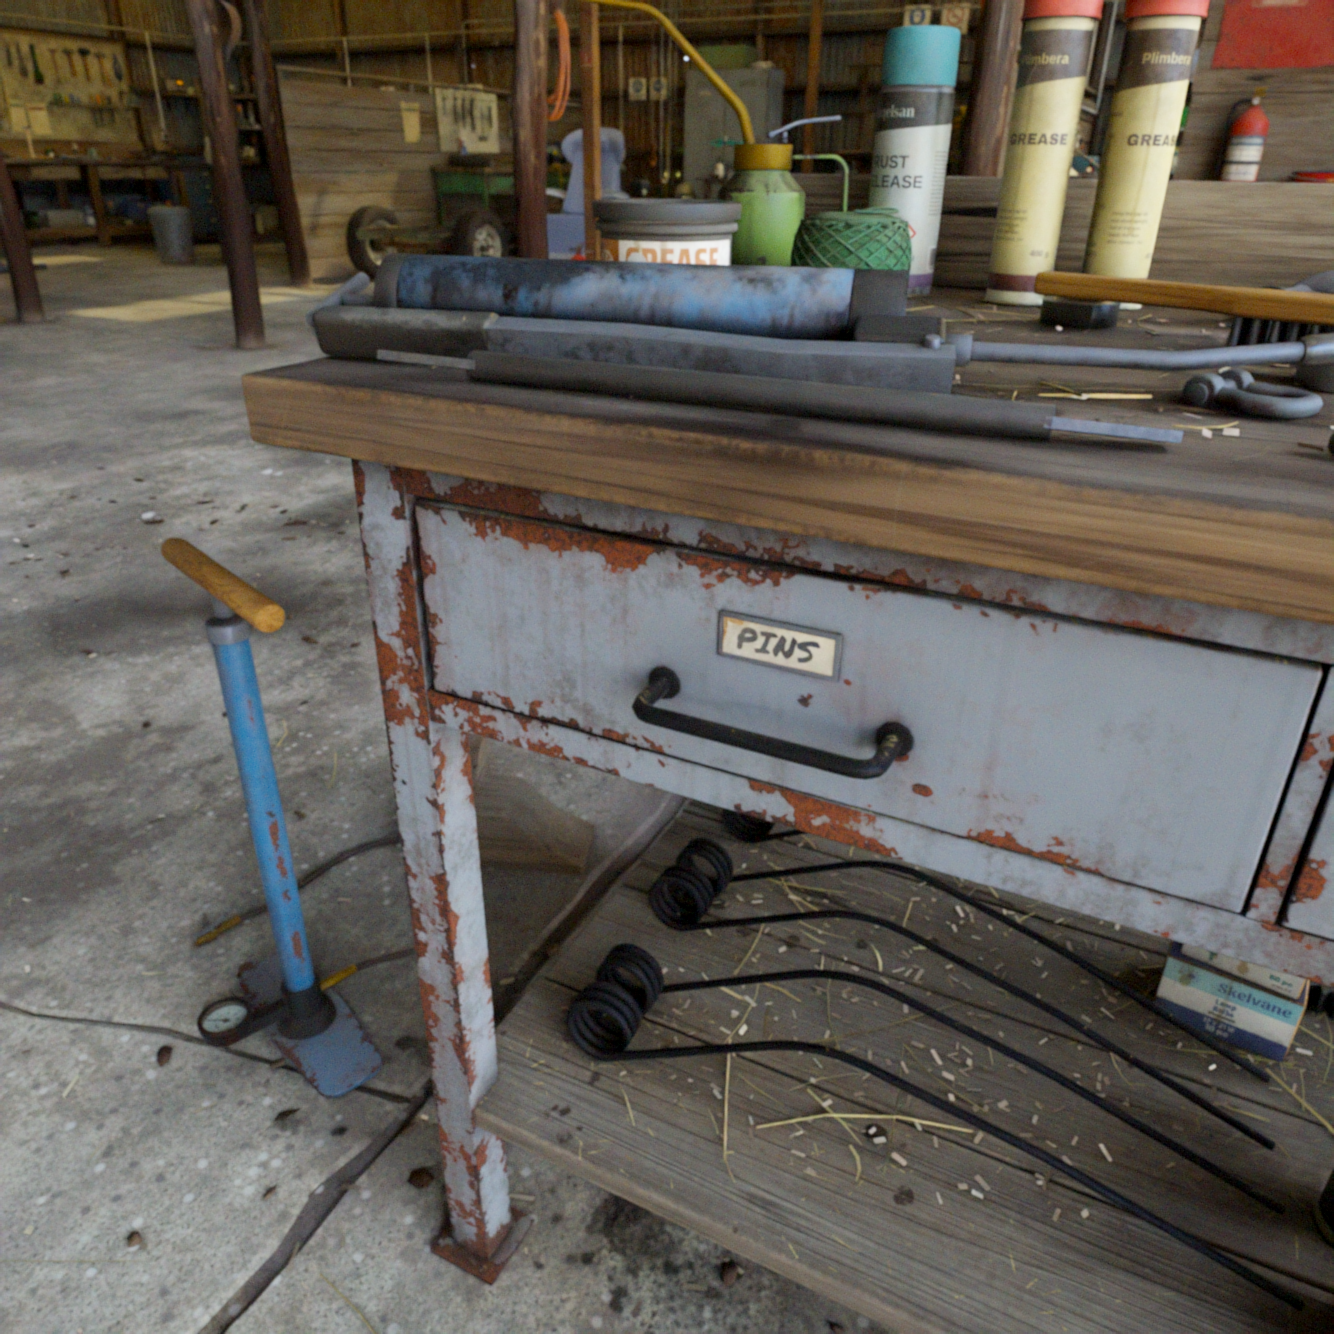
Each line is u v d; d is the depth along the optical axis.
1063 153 0.818
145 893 1.371
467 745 0.706
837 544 0.478
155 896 1.366
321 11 12.187
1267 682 0.413
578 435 0.474
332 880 1.401
